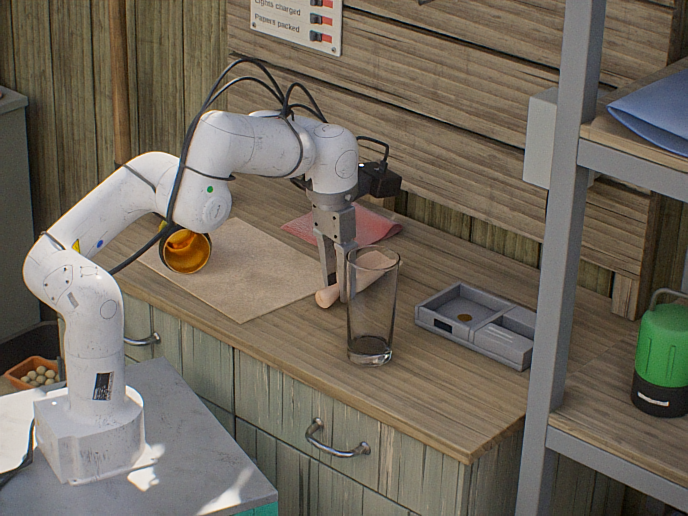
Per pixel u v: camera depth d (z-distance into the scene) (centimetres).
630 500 247.2
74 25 307.5
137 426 194.8
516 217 227.9
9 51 327.2
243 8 253.4
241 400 220.9
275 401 215.3
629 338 202.9
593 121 167.8
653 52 200.8
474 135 229.4
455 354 211.3
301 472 216.9
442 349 212.5
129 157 297.9
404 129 237.6
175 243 237.4
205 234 227.6
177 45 287.0
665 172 160.9
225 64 279.2
